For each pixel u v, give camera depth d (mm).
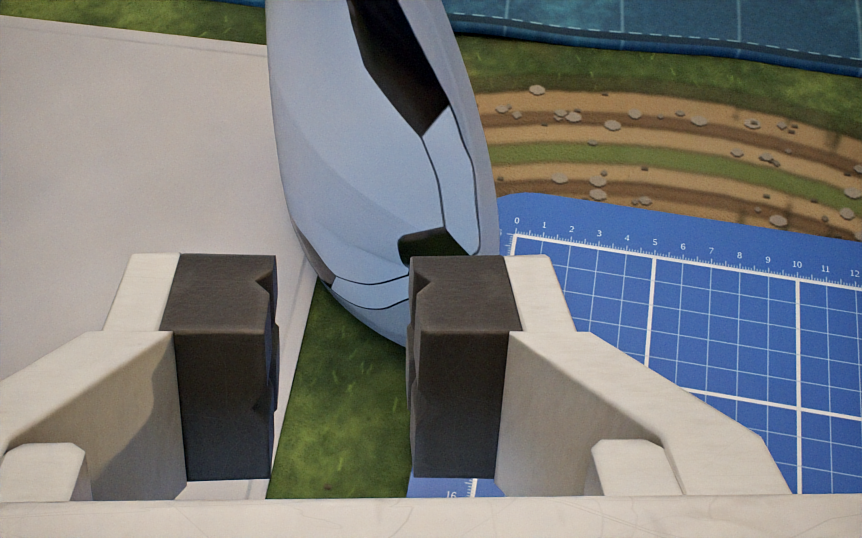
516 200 374
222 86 404
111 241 365
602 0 426
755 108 401
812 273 358
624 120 397
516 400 94
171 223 369
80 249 363
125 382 86
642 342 343
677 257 361
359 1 237
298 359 342
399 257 293
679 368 338
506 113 399
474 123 228
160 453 93
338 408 333
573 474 89
